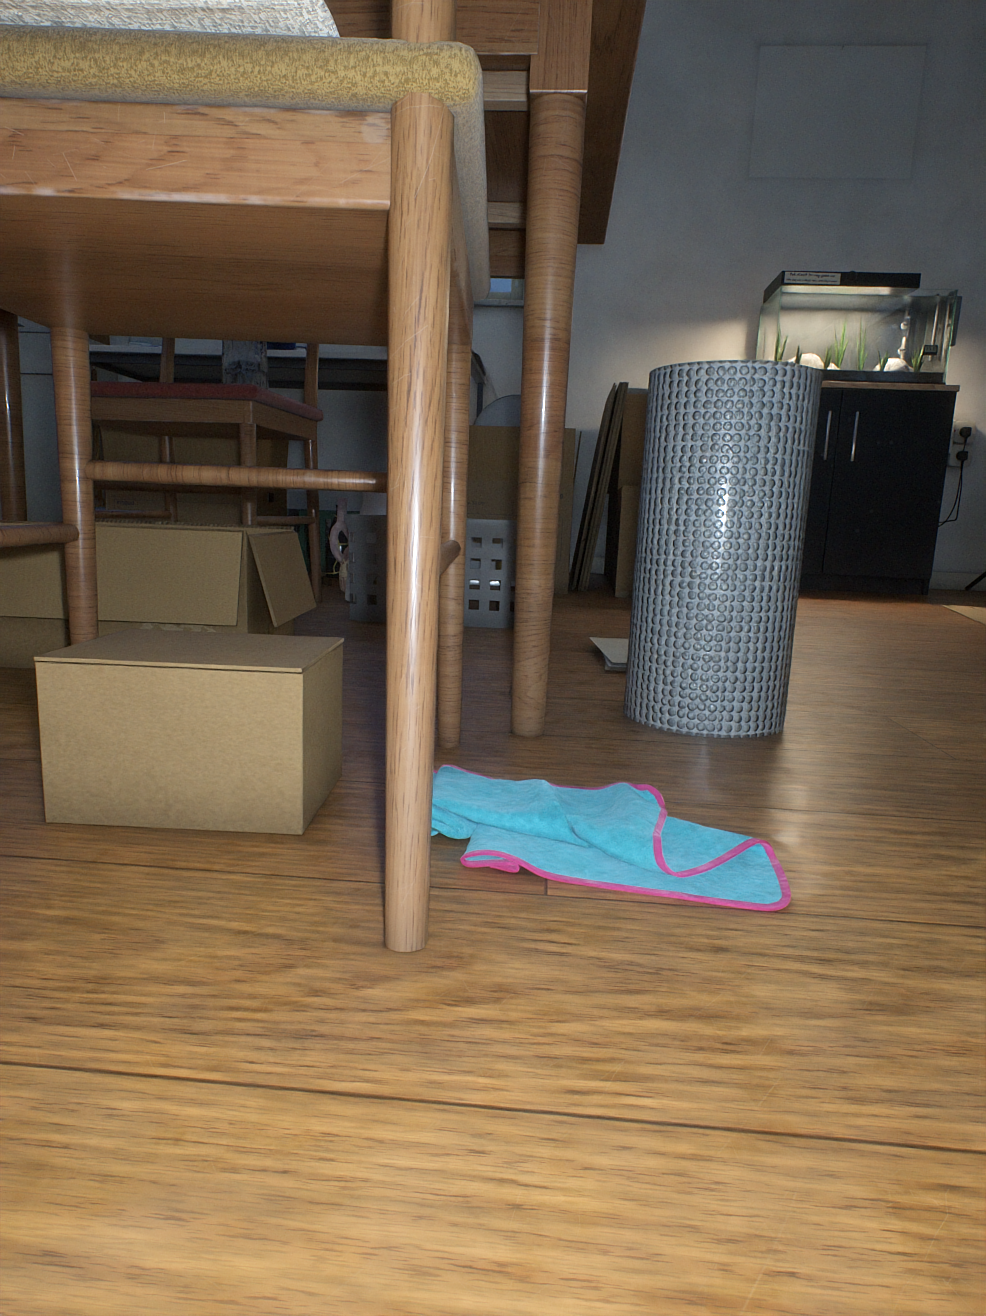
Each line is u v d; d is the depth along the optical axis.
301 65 0.390
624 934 0.475
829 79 3.082
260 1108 0.327
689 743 0.887
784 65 3.085
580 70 0.758
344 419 3.448
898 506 2.967
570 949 0.456
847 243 3.177
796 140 3.127
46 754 0.592
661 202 3.203
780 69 3.089
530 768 0.777
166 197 0.416
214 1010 0.388
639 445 2.882
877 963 0.454
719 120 3.136
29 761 0.738
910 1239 0.278
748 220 3.190
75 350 0.756
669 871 0.542
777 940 0.475
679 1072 0.358
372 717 0.942
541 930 0.475
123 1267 0.257
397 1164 0.301
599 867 0.558
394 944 0.446
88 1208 0.278
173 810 0.597
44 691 0.583
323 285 0.567
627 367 3.322
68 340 0.752
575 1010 0.400
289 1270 0.258
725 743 0.893
